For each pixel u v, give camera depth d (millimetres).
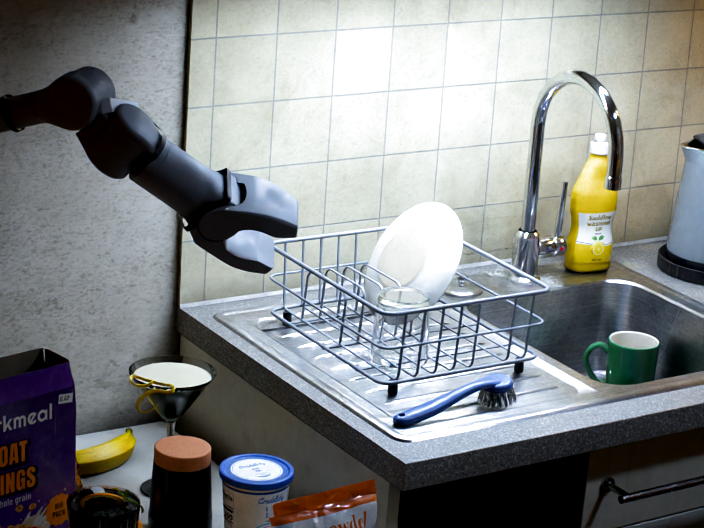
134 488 2741
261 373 2751
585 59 3210
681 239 3224
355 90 2989
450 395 2612
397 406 2649
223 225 2417
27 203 2764
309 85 2942
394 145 3059
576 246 3196
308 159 2982
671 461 2769
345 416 2594
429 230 2846
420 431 2558
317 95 2955
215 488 2760
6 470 2344
